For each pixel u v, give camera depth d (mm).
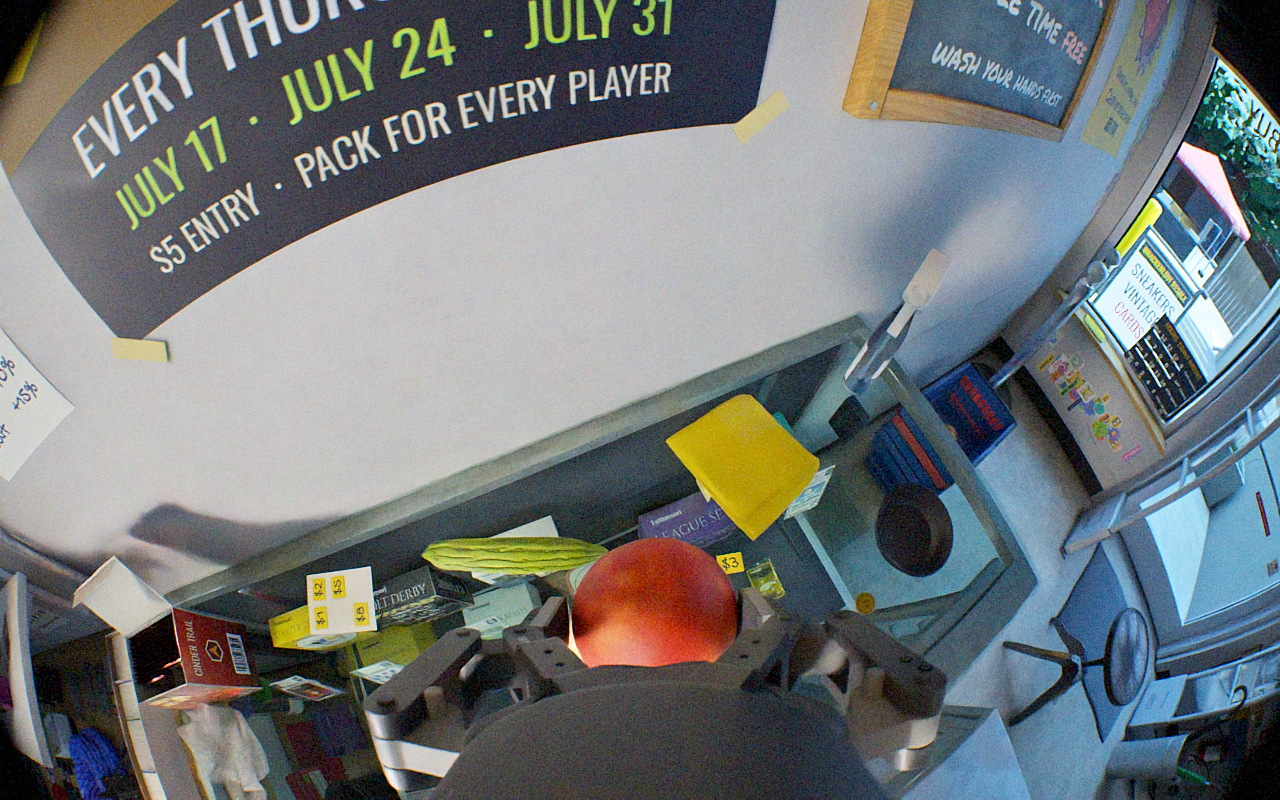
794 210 354
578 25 159
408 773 66
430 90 156
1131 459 1101
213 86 88
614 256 314
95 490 168
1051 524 1320
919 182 389
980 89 271
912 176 375
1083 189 676
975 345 1495
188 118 89
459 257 251
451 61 149
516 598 772
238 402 232
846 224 404
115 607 178
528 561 379
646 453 620
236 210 142
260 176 138
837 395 942
